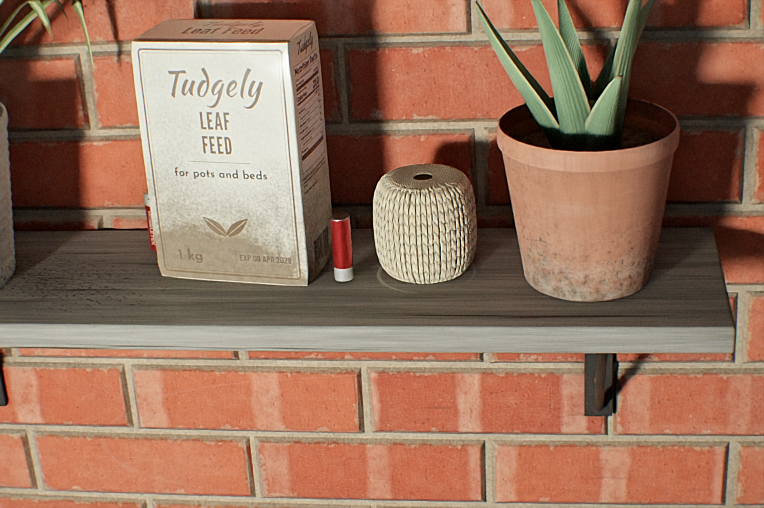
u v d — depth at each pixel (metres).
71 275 1.079
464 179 1.015
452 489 1.222
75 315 1.012
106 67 1.107
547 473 1.203
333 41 1.077
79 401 1.239
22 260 1.113
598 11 1.036
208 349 0.989
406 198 0.994
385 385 1.189
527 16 1.045
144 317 1.002
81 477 1.272
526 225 0.975
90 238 1.146
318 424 1.213
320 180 1.038
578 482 1.203
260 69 0.971
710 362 1.143
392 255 1.014
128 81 1.109
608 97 0.921
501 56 0.957
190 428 1.234
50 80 1.118
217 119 0.996
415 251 1.003
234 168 1.008
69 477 1.274
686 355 1.140
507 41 1.058
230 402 1.216
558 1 0.959
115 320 1.000
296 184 1.000
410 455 1.213
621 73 0.946
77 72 1.113
